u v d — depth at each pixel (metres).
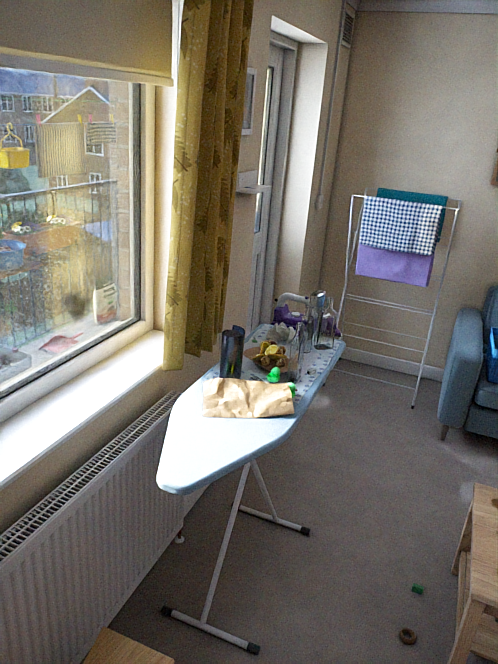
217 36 1.554
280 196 3.290
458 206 3.389
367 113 3.491
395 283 3.794
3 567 1.212
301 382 1.838
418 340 3.869
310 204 3.315
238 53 1.656
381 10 3.261
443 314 3.739
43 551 1.346
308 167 3.207
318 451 2.980
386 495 2.680
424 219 3.089
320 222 3.647
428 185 3.496
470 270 3.574
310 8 2.562
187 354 2.119
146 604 2.000
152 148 1.829
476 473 2.906
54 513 1.362
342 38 3.332
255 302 3.497
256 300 3.500
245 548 2.289
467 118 3.285
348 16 3.205
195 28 1.455
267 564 2.219
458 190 3.439
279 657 1.848
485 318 3.472
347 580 2.175
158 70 1.622
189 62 1.482
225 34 1.584
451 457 3.026
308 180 3.233
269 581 2.140
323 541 2.361
